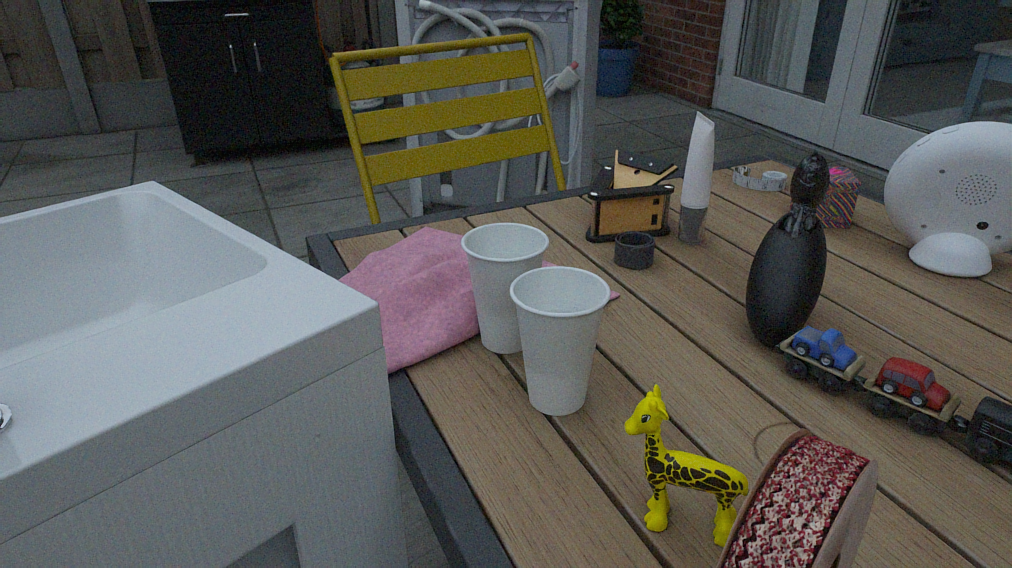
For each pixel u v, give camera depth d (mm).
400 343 684
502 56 1413
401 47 1309
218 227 671
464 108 1372
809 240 690
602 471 546
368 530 624
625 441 576
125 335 506
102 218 738
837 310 758
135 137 3772
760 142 3663
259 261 624
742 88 3999
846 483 348
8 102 3626
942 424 574
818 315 749
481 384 645
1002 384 646
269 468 518
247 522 519
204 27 3075
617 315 752
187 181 3190
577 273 603
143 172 3291
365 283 811
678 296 786
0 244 681
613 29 4360
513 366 671
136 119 3879
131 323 520
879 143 3257
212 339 501
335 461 566
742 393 633
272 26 3177
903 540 491
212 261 678
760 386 641
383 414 590
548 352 564
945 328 728
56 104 3708
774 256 689
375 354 560
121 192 750
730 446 572
